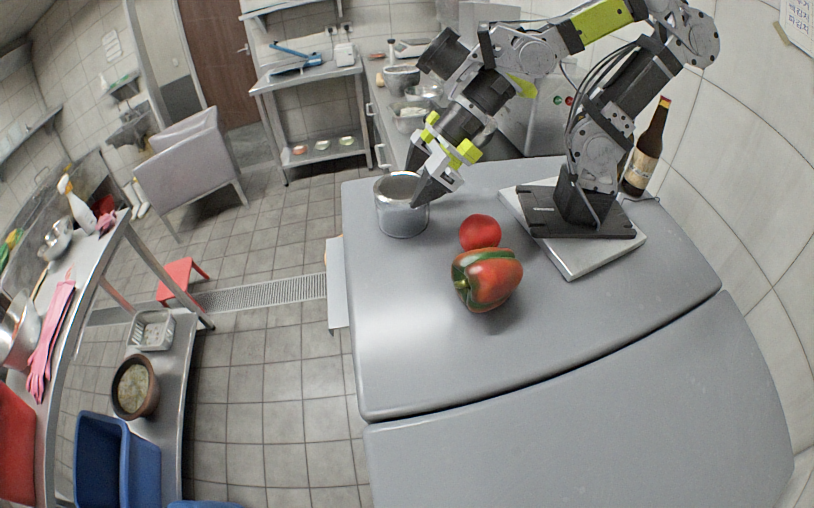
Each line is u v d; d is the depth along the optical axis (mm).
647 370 287
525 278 406
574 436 253
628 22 210
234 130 3363
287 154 2257
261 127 3278
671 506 154
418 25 1885
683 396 247
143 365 967
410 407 300
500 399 298
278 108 2169
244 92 3105
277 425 1083
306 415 1121
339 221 1947
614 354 314
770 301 268
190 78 2670
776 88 163
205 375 1227
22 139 827
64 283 512
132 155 2001
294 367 1277
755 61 187
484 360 330
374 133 2471
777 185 232
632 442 230
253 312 1490
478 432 273
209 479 867
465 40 629
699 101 383
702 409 225
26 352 333
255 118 3401
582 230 427
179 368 1048
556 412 276
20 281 804
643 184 491
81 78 1235
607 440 241
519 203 492
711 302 331
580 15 230
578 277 400
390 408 300
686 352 288
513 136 803
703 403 230
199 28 2313
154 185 1540
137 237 896
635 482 195
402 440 274
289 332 1406
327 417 1117
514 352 333
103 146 1798
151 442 785
